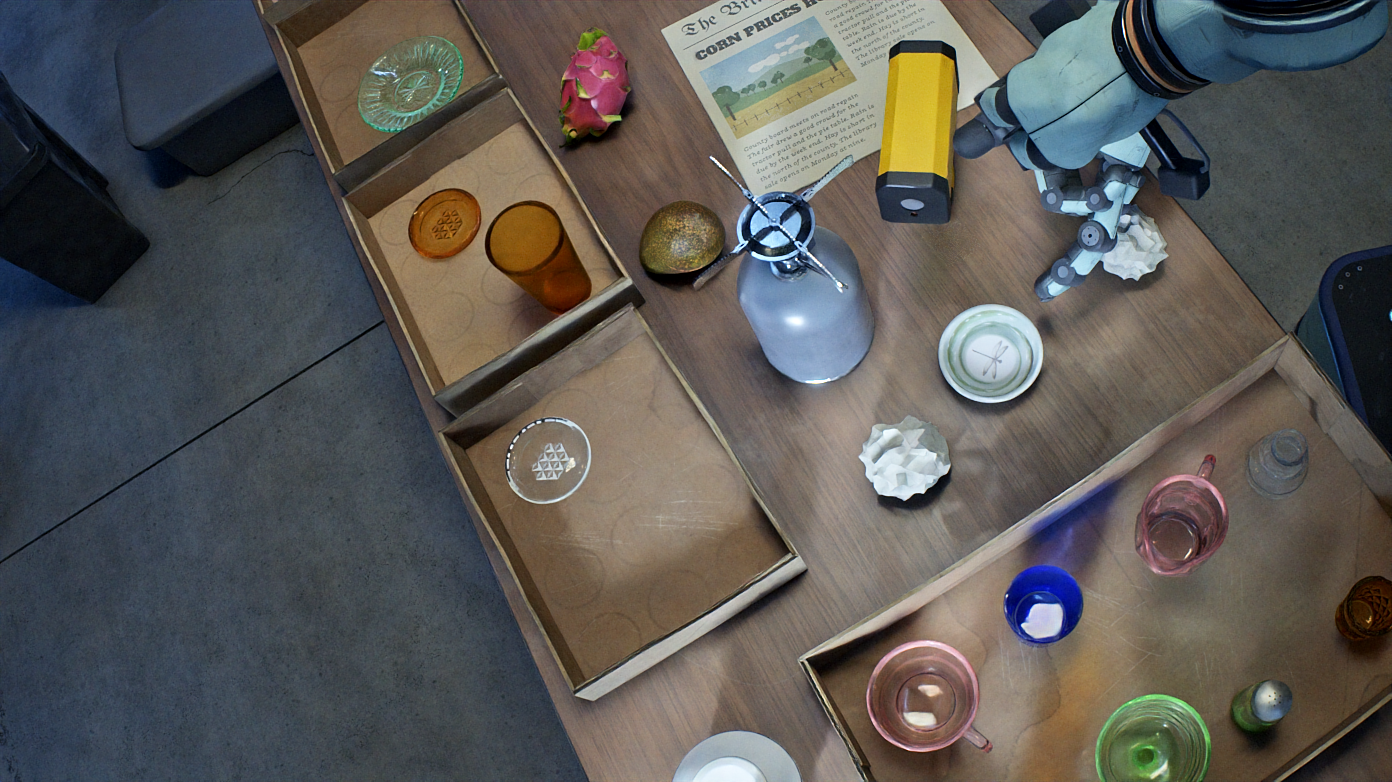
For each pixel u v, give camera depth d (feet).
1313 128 5.428
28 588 7.610
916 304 3.494
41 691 7.199
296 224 7.999
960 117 3.694
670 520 3.510
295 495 7.058
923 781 2.890
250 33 7.944
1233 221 5.442
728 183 3.944
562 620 3.509
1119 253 3.128
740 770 2.792
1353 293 4.271
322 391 7.307
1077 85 1.755
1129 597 2.866
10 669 7.381
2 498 8.066
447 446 3.726
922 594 2.963
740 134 3.996
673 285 3.864
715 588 3.364
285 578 6.835
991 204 3.525
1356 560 2.620
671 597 3.406
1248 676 2.635
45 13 10.557
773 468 3.464
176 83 8.042
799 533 3.347
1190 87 1.656
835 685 3.103
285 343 7.591
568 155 4.261
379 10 4.983
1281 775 2.321
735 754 2.828
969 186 3.581
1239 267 5.336
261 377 7.552
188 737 6.626
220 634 6.846
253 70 7.733
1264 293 5.226
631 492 3.600
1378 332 4.159
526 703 5.935
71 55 10.043
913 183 2.997
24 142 7.256
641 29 4.380
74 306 8.584
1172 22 1.563
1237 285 3.085
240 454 7.356
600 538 3.577
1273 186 5.413
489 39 4.666
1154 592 2.841
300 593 6.751
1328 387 2.659
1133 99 1.738
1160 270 3.208
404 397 7.046
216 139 8.228
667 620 3.380
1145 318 3.172
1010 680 2.910
